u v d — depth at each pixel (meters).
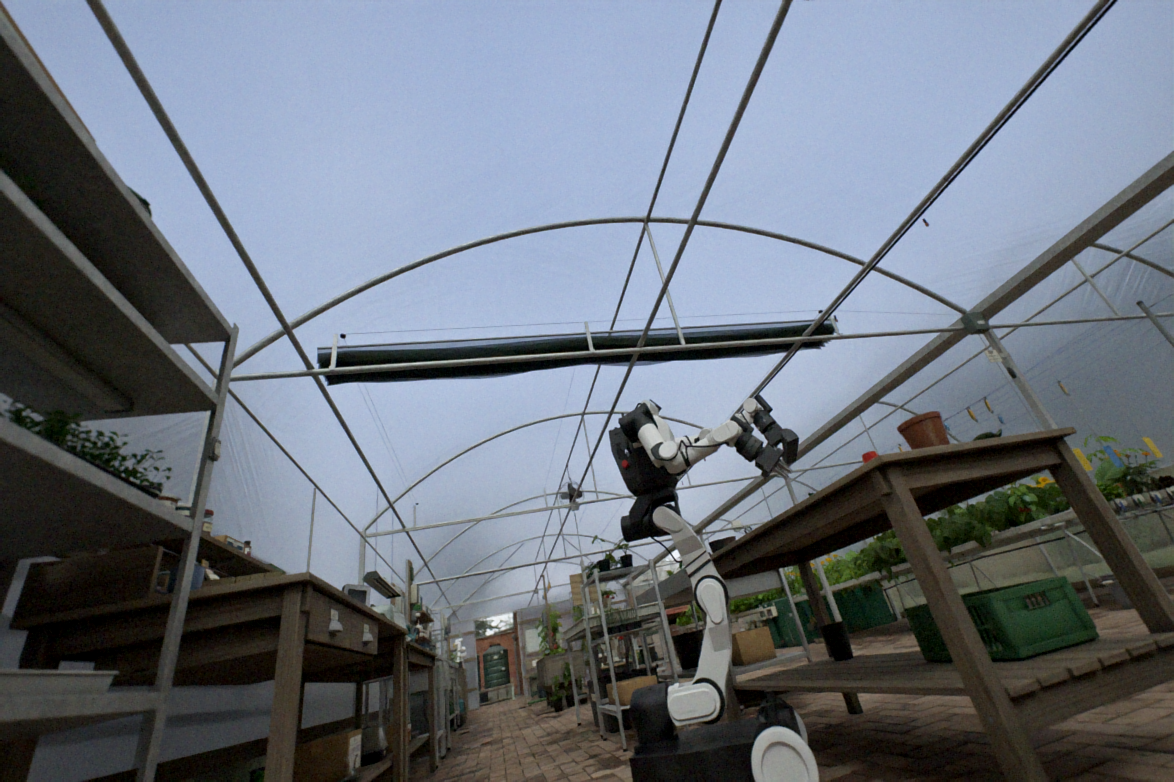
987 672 1.109
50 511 1.003
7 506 0.951
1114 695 1.158
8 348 1.082
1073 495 1.461
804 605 8.149
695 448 1.841
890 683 1.468
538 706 8.322
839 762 1.758
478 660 14.871
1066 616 1.407
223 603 1.306
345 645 1.688
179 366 1.249
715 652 1.824
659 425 2.162
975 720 1.879
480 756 4.036
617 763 2.590
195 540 1.259
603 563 3.433
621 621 3.647
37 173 1.012
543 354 2.807
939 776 1.422
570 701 6.681
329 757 2.101
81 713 0.881
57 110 0.925
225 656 1.294
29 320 1.029
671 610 16.132
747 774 1.517
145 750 1.064
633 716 1.841
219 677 1.592
